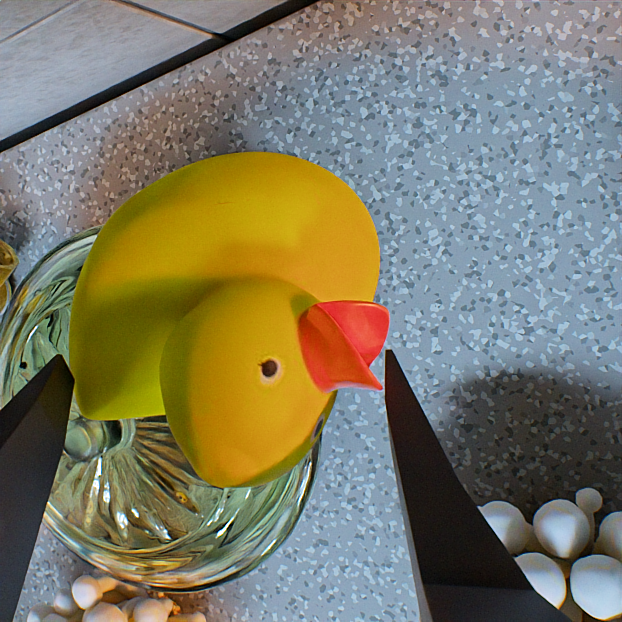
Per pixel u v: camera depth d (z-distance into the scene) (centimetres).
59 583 41.7
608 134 29.5
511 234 31.1
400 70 32.6
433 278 32.5
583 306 30.2
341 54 33.6
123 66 37.6
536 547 29.2
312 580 35.6
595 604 23.9
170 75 37.1
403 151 32.7
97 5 29.3
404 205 32.8
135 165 38.2
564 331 30.5
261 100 35.2
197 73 36.5
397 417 15.2
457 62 31.6
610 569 24.1
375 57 33.0
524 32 30.5
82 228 39.7
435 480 13.8
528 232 30.9
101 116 38.8
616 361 29.8
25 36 30.0
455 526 12.9
